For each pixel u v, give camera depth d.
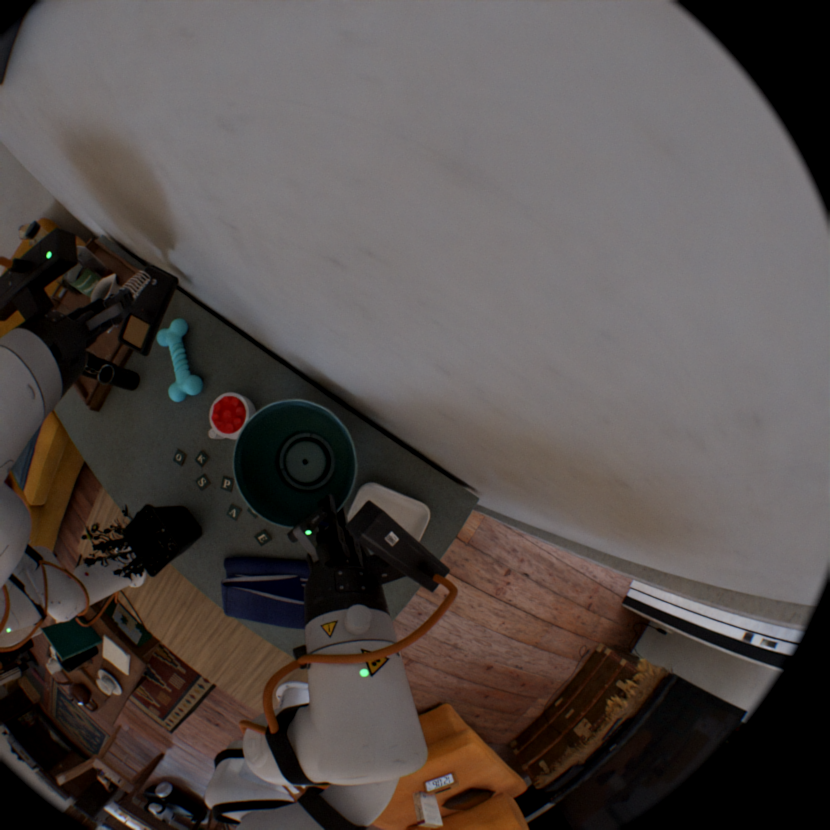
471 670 1.006
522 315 0.071
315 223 0.092
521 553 1.132
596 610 1.031
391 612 0.398
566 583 1.085
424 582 0.232
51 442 0.837
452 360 0.124
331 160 0.061
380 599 0.206
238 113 0.055
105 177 0.155
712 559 0.069
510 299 0.070
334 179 0.067
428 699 0.972
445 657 1.032
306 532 0.247
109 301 0.189
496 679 0.982
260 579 0.393
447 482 0.439
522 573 1.111
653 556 0.140
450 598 0.181
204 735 0.862
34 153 0.192
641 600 0.896
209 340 0.488
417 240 0.073
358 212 0.075
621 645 0.945
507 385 0.110
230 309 0.379
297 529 0.249
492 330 0.087
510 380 0.105
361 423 0.458
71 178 0.221
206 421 0.460
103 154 0.113
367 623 0.162
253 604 0.376
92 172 0.158
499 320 0.080
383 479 0.442
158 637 0.521
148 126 0.072
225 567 0.390
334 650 0.154
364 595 0.200
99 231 0.664
